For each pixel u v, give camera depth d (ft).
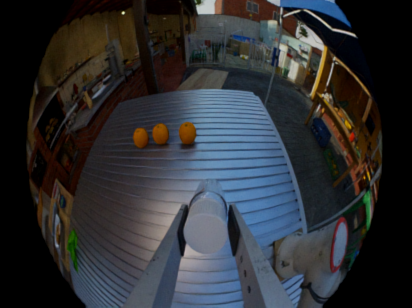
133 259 0.689
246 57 14.933
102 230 0.775
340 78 4.513
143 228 0.921
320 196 2.952
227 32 21.171
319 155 4.308
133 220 0.986
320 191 3.091
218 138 1.625
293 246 0.557
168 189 1.208
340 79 4.608
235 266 0.718
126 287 0.433
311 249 0.323
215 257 0.817
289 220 0.891
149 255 0.758
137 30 2.652
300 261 0.365
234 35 21.005
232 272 0.683
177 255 0.170
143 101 2.386
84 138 2.033
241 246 0.165
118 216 0.945
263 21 16.152
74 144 4.566
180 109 2.091
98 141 1.685
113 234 0.798
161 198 1.137
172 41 22.569
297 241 0.560
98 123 2.243
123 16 6.116
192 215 0.206
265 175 1.275
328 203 2.570
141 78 4.671
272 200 1.071
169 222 0.990
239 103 2.171
